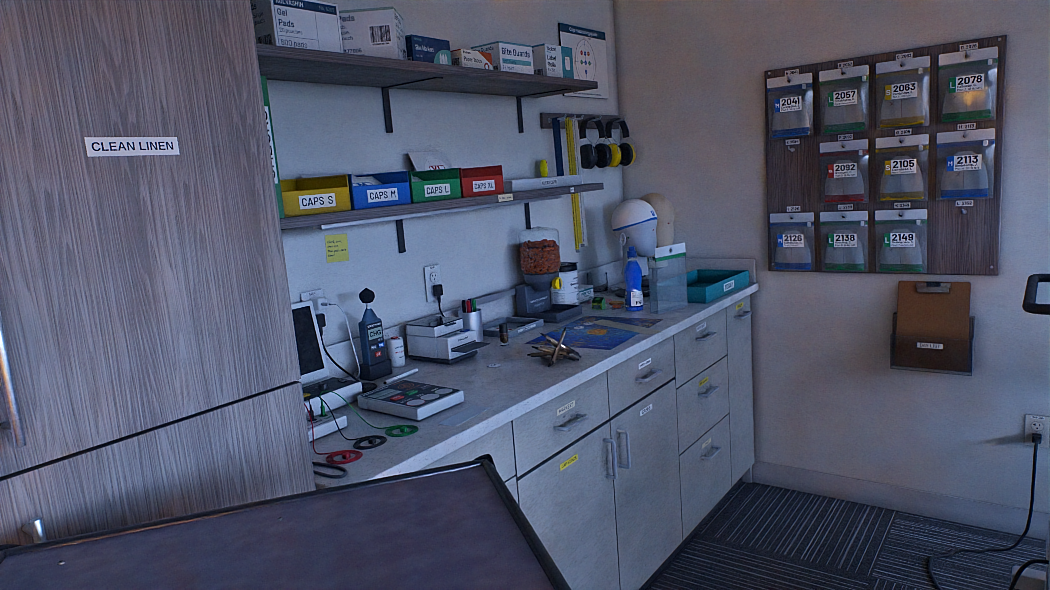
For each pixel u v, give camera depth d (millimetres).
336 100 1957
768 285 2957
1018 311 2462
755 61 2829
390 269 2139
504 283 2590
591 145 2906
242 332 1095
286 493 1169
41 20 866
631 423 2166
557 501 1849
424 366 2042
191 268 1026
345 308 2008
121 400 955
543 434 1786
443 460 1491
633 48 3123
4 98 838
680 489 2482
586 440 1956
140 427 977
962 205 2487
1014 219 2422
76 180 902
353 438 1503
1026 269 2427
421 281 2247
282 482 1162
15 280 853
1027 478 2535
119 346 951
